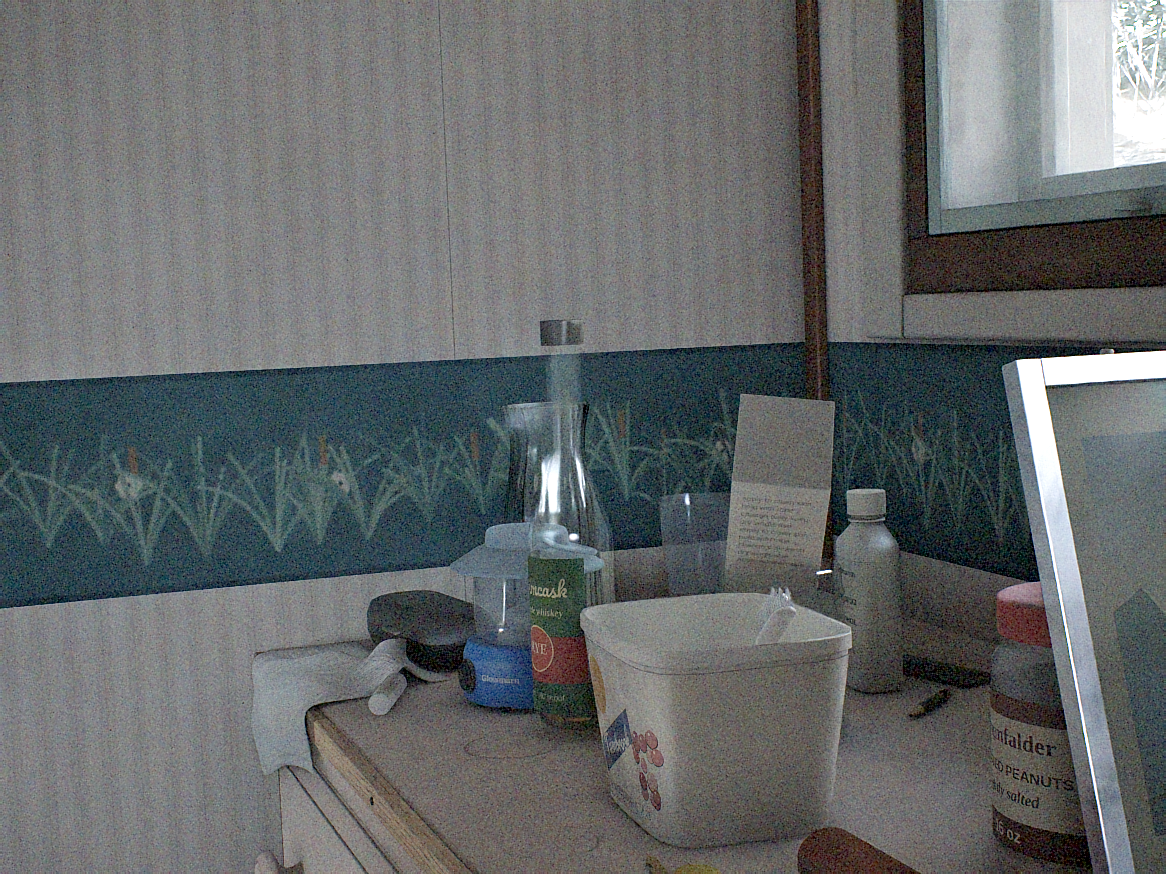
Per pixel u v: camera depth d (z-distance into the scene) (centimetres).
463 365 156.1
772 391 167.3
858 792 95.8
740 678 85.5
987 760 101.2
